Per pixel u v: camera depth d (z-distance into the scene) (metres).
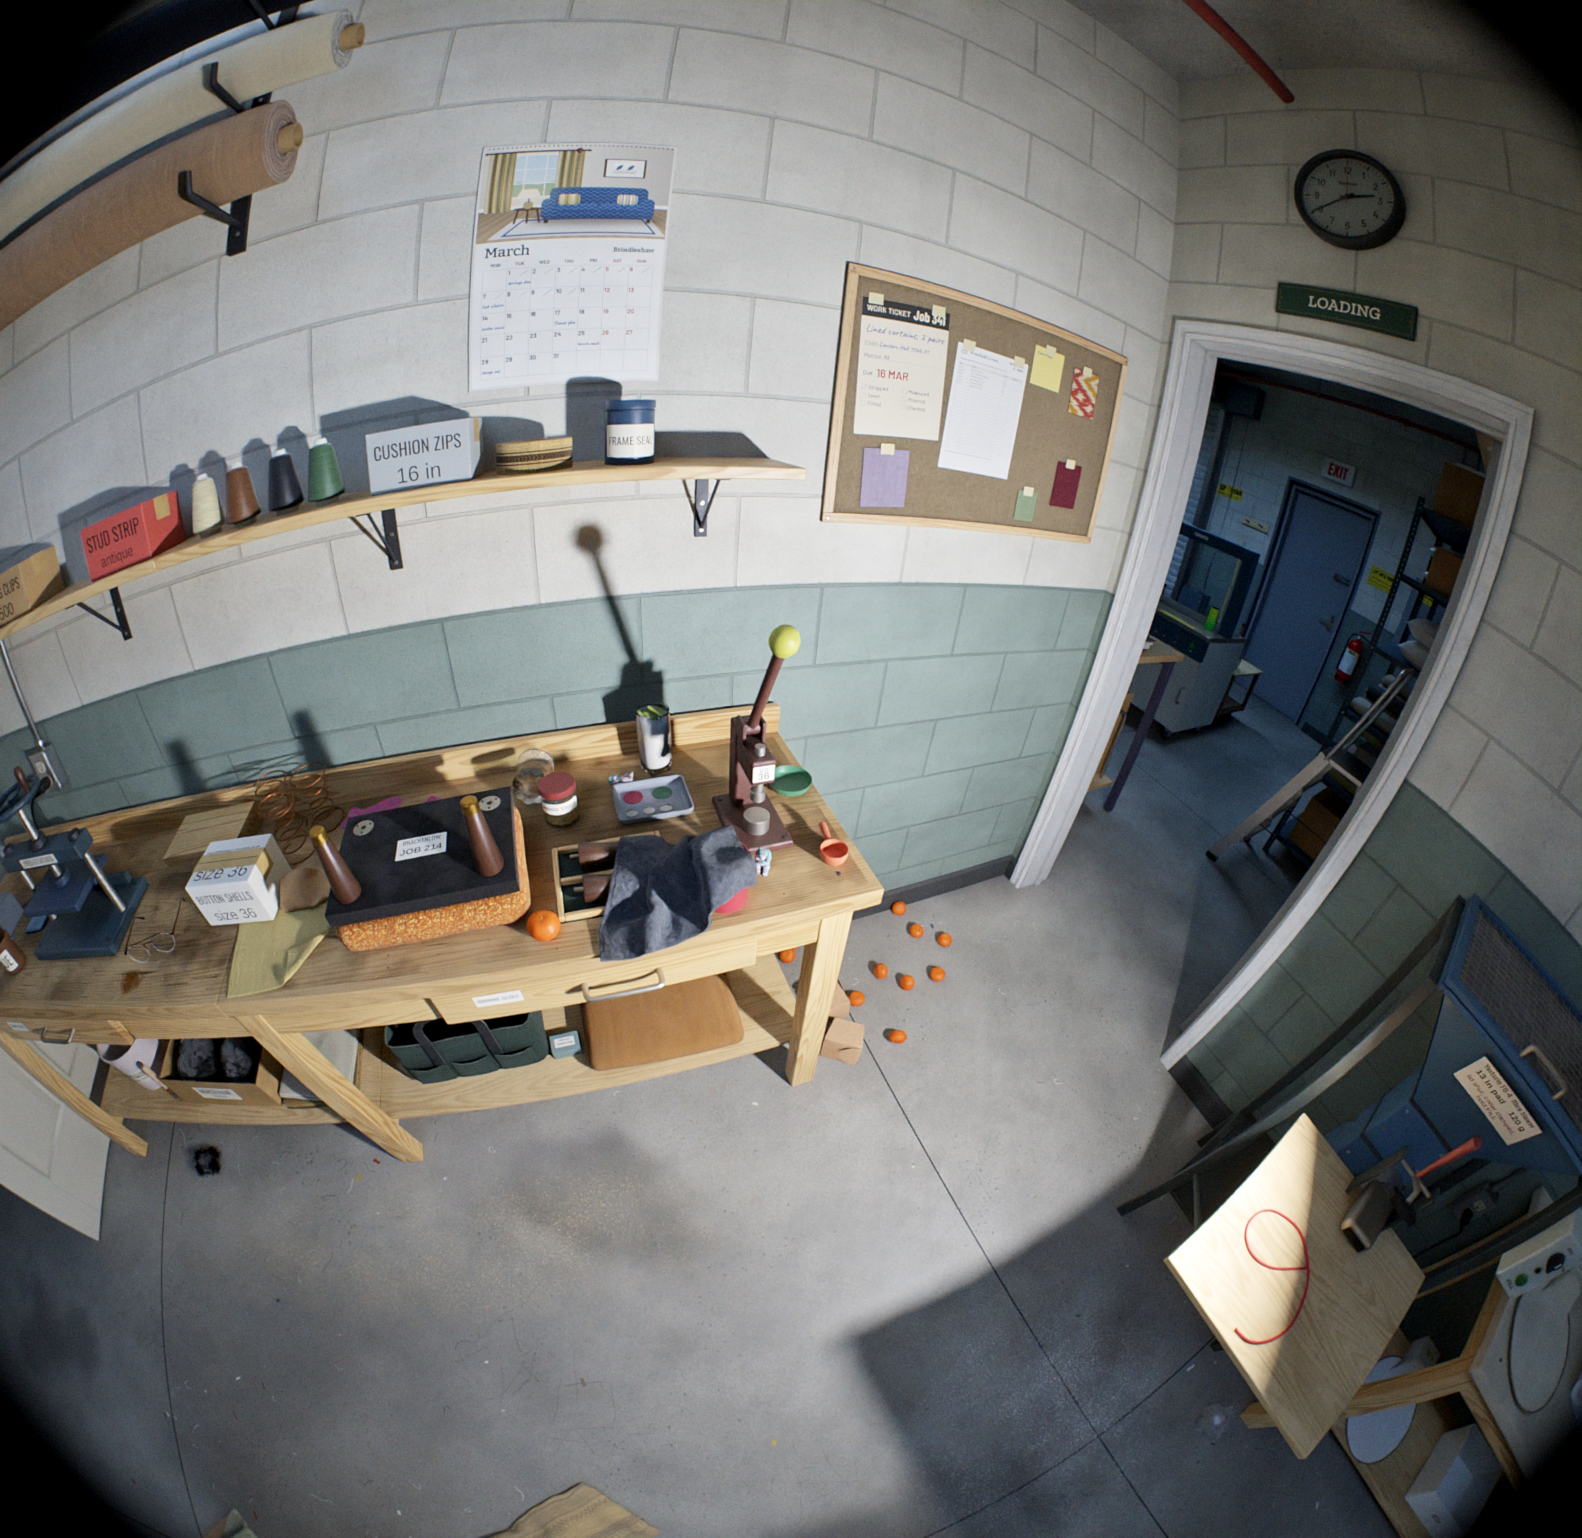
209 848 0.694
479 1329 0.759
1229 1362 0.658
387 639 0.922
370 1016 0.751
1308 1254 0.453
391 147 0.393
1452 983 0.448
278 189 0.333
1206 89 0.521
